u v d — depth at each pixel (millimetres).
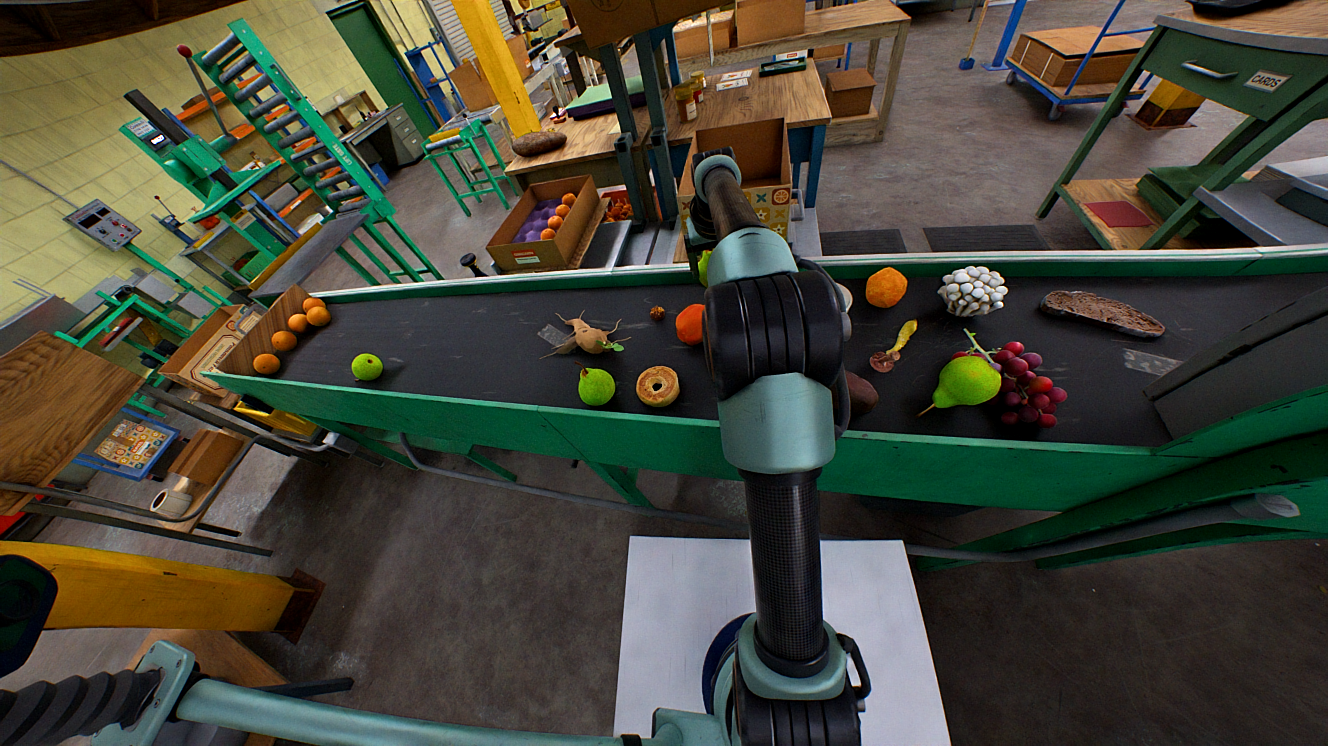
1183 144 1682
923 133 2337
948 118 2382
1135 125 1872
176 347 2986
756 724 192
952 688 824
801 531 174
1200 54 902
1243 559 772
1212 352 298
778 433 159
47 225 2332
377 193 2057
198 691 205
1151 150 1718
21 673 1551
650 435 580
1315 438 251
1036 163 1888
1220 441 288
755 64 4018
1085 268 580
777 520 176
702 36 2146
